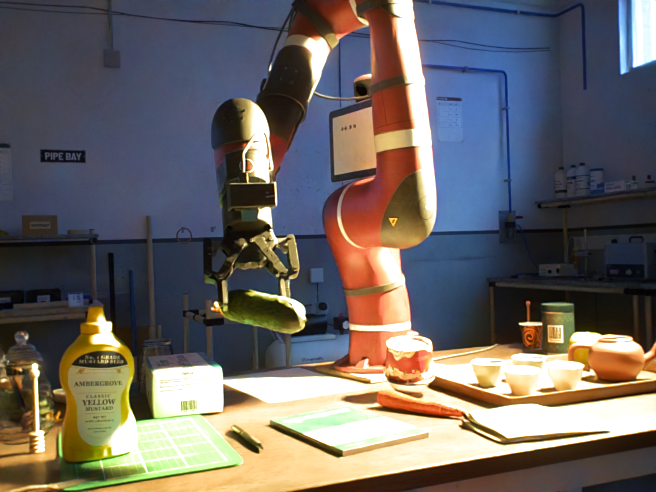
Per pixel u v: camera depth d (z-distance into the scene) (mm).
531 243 5054
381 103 1258
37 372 968
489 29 4944
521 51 5040
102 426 903
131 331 3920
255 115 1079
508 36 5006
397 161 1252
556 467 954
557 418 993
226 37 4213
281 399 1245
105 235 3928
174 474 834
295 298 4354
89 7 3910
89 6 3917
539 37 5111
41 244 3801
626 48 4661
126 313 3964
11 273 3743
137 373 3957
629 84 4575
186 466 861
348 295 1479
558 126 5165
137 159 4001
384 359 1435
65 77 3862
